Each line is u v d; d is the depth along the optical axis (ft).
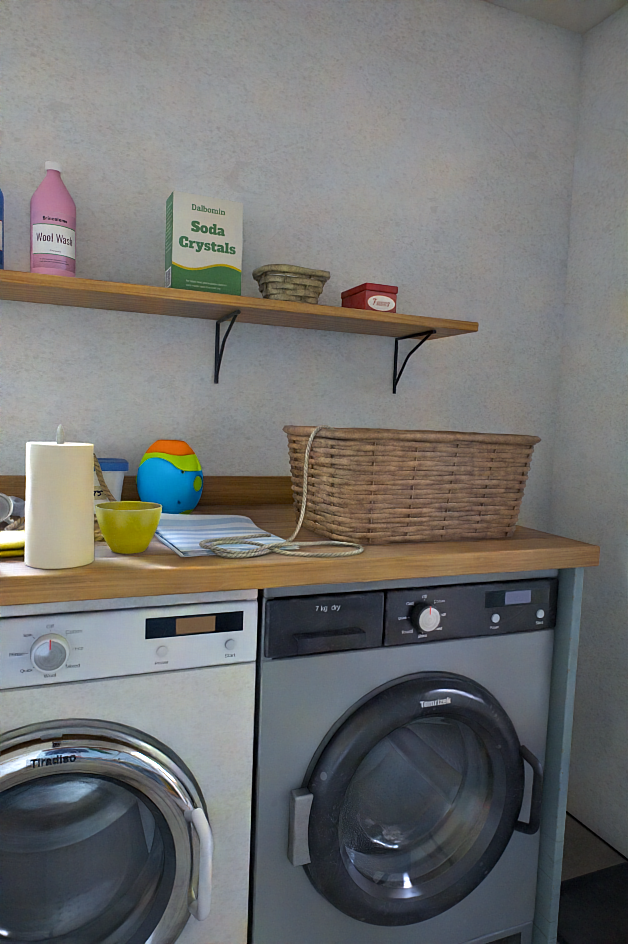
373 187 5.423
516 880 4.233
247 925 3.635
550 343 6.271
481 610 3.910
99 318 4.703
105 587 2.877
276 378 5.253
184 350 4.954
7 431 4.541
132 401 4.843
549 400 6.330
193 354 4.982
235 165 4.973
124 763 3.030
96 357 4.719
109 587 2.883
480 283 5.907
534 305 6.158
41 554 2.865
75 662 3.040
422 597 3.740
